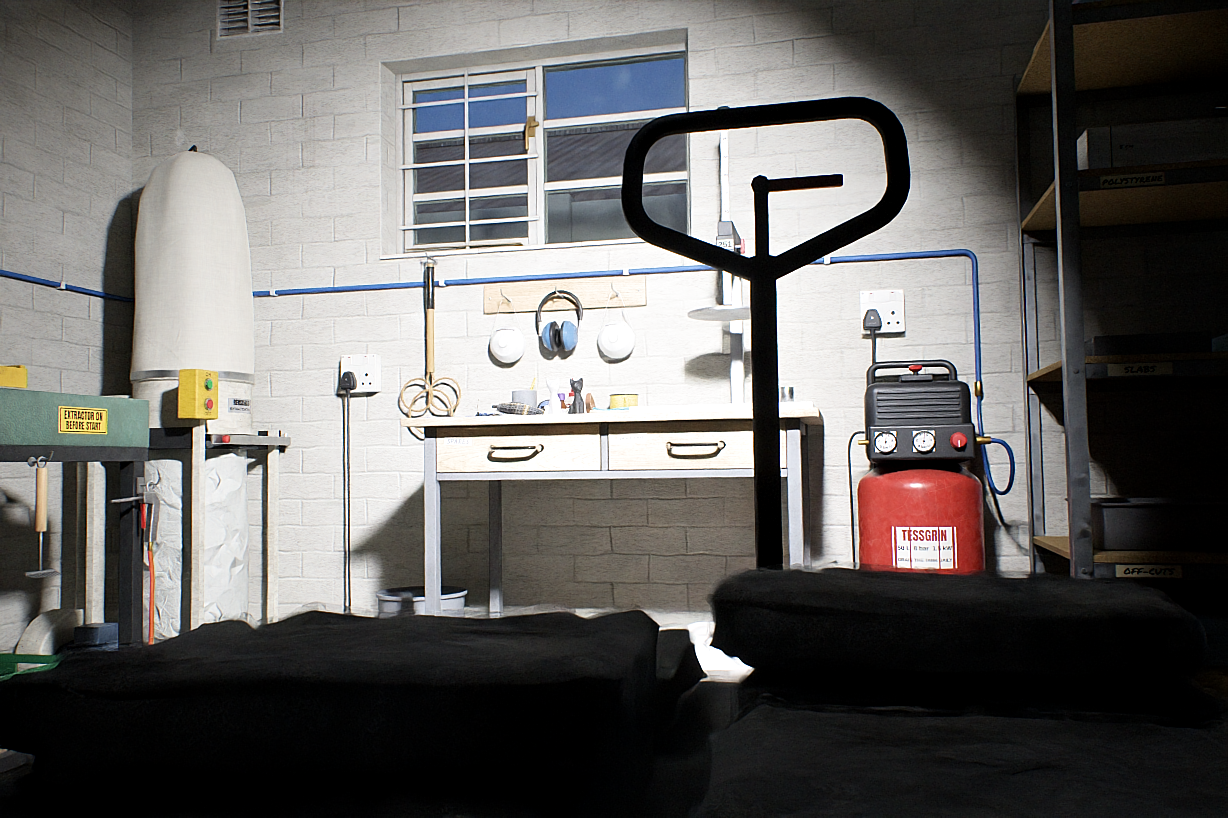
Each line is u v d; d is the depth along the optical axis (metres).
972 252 2.830
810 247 1.159
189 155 3.092
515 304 3.134
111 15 3.427
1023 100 2.805
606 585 3.044
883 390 2.563
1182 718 0.574
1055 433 2.773
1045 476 2.774
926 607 0.621
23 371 2.148
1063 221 2.251
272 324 3.347
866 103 1.153
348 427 3.203
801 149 2.970
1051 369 2.416
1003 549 2.790
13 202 3.000
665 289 3.045
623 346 2.991
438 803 0.443
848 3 2.959
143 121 3.499
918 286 2.875
